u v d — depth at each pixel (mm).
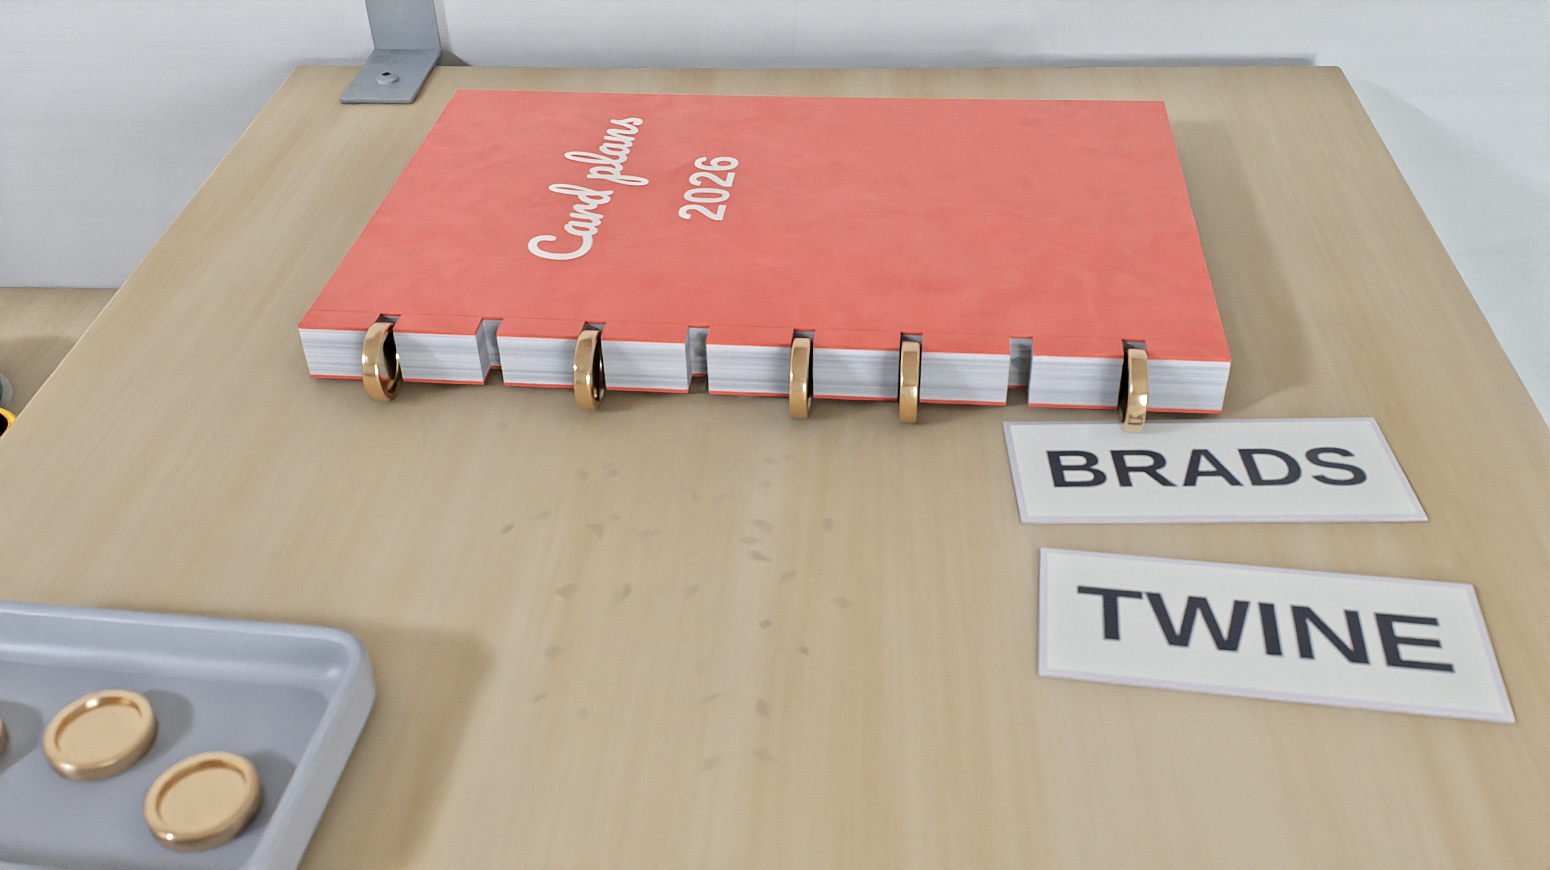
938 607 295
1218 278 391
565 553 312
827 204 398
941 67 519
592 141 434
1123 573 301
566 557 311
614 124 443
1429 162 527
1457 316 373
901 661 284
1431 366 356
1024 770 262
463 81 509
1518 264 549
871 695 277
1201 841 249
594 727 273
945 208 394
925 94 489
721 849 251
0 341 570
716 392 353
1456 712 269
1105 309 350
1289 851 247
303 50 534
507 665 286
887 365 343
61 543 320
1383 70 509
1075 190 400
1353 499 317
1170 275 362
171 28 533
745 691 279
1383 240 404
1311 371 356
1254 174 437
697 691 279
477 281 370
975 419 345
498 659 288
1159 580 299
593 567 308
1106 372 338
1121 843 249
